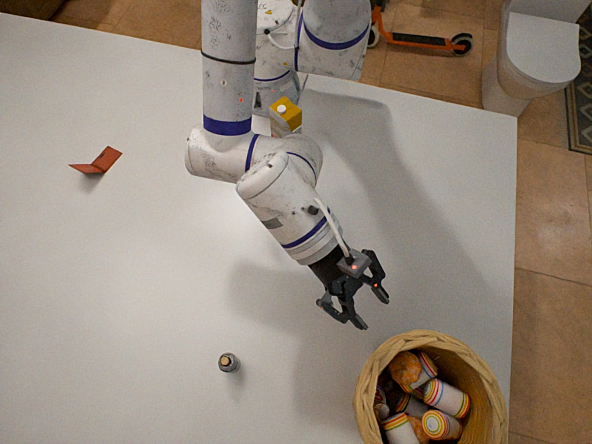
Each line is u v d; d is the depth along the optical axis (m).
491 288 0.918
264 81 1.051
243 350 0.853
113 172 1.058
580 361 1.603
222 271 0.934
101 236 0.973
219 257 0.950
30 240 0.966
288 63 0.975
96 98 1.177
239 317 0.885
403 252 0.958
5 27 1.325
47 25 1.329
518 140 2.118
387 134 1.121
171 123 1.134
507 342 0.863
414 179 1.053
